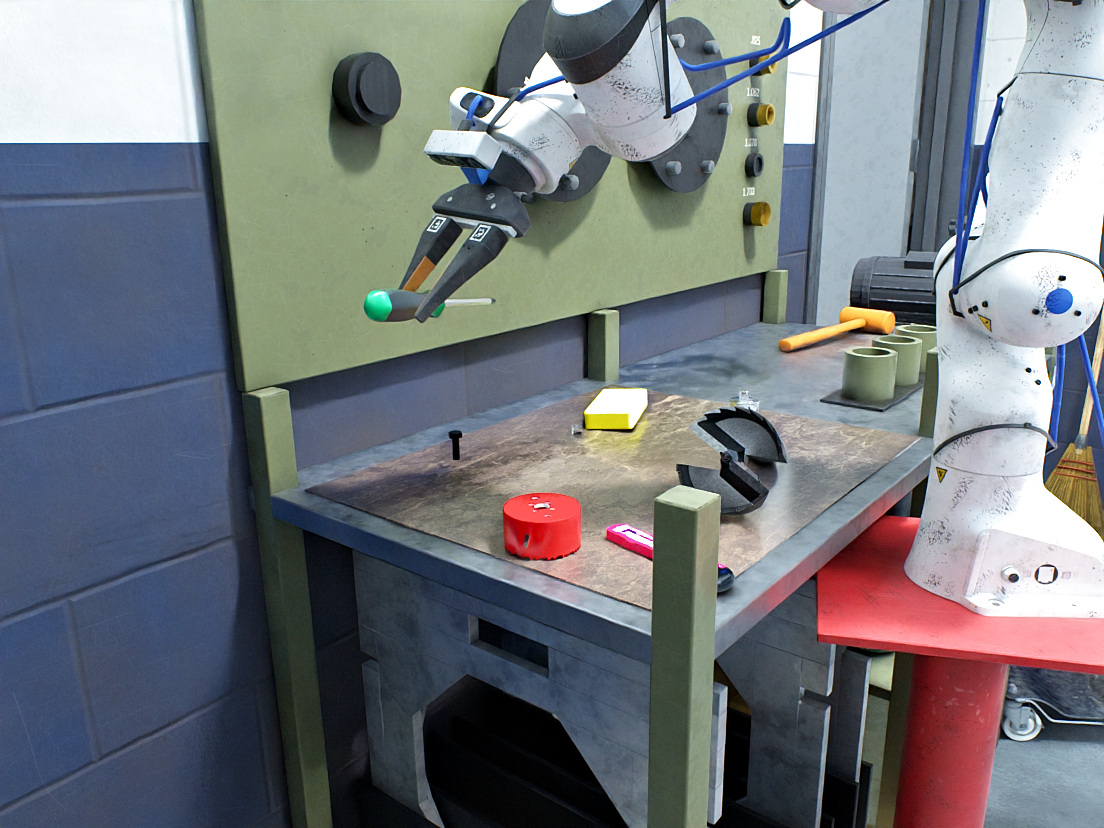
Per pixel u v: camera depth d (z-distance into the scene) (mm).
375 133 1129
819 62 2127
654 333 1759
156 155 940
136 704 1029
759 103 1848
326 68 1057
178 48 939
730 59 856
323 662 1238
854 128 3364
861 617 933
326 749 1270
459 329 1304
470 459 1172
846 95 3362
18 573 903
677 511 696
